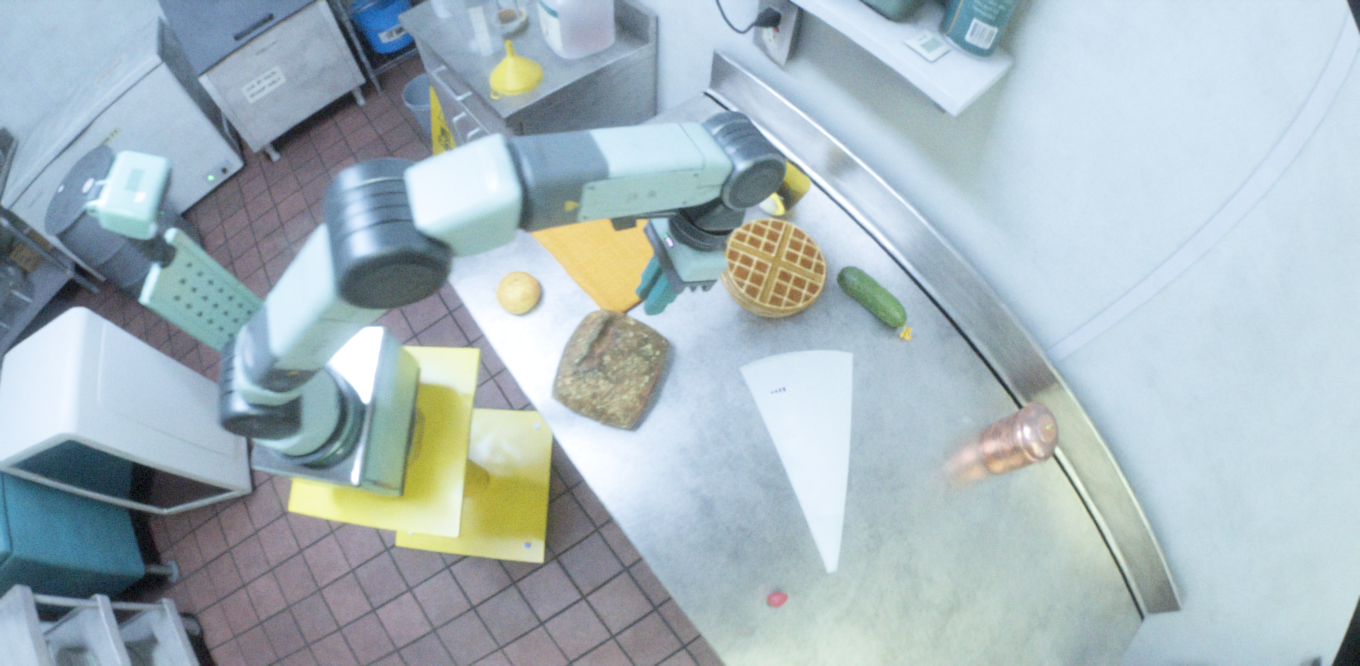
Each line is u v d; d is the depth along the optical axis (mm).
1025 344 622
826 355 754
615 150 403
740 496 691
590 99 1167
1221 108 178
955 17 418
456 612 1435
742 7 830
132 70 1621
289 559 1551
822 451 692
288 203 2250
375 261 360
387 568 1514
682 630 1339
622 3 1102
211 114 2170
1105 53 306
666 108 1290
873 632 570
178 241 568
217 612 1471
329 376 722
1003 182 561
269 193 2304
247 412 554
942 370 718
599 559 1465
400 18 1316
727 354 784
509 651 1368
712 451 725
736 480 702
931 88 428
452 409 982
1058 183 469
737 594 632
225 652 1401
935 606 565
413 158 2250
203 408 1511
